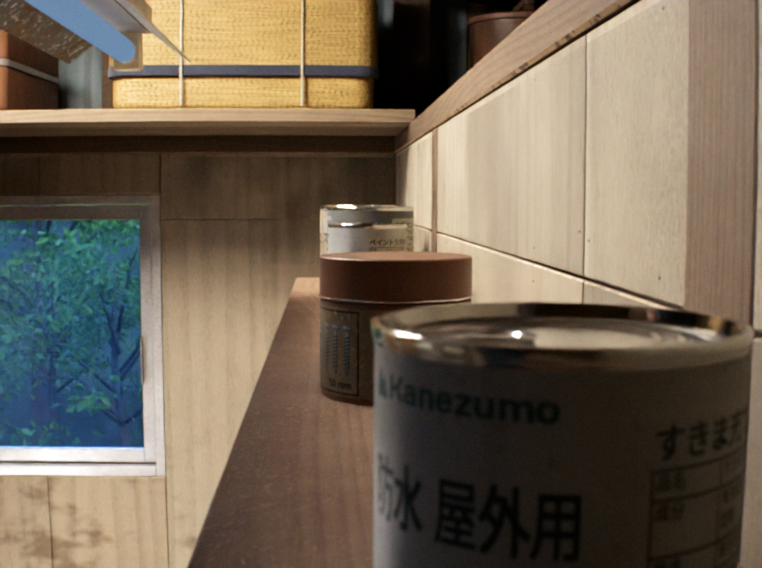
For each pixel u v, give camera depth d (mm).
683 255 465
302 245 2456
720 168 415
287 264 2457
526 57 809
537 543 197
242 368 2473
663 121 491
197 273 2445
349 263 689
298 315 1218
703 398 201
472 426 201
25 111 1928
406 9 2417
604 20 597
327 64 2007
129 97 1988
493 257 1010
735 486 214
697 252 443
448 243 1387
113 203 2417
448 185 1385
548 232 756
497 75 950
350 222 1240
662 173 494
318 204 2449
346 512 454
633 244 543
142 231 2456
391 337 216
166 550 2502
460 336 230
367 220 1234
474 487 202
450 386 203
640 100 528
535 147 802
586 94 644
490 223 1028
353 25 2004
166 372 2462
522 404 196
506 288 936
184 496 2492
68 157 2399
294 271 2460
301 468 528
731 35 396
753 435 384
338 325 700
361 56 2013
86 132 2248
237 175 2430
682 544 201
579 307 276
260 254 2451
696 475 201
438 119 1462
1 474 2459
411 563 215
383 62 2542
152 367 2487
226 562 388
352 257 709
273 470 524
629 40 545
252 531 426
